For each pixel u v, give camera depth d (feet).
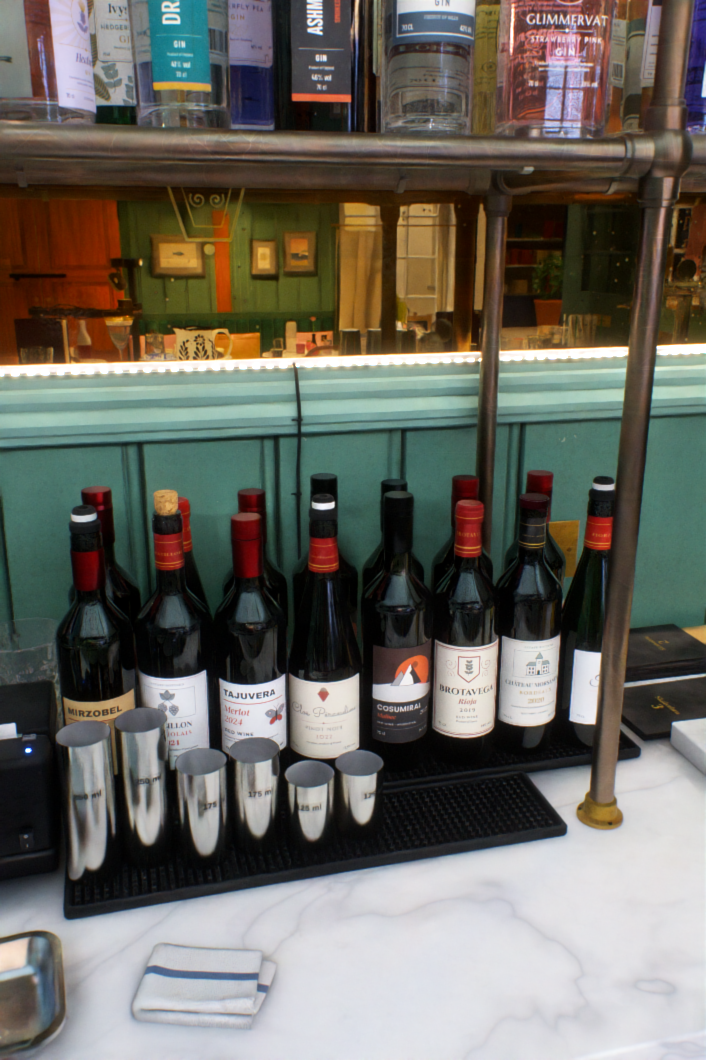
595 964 2.598
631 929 2.728
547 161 2.507
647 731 3.738
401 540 3.231
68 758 2.709
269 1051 2.323
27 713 3.060
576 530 4.455
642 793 3.386
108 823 2.810
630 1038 2.365
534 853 3.056
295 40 2.370
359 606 4.306
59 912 2.795
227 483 3.983
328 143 2.351
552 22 2.527
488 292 3.774
